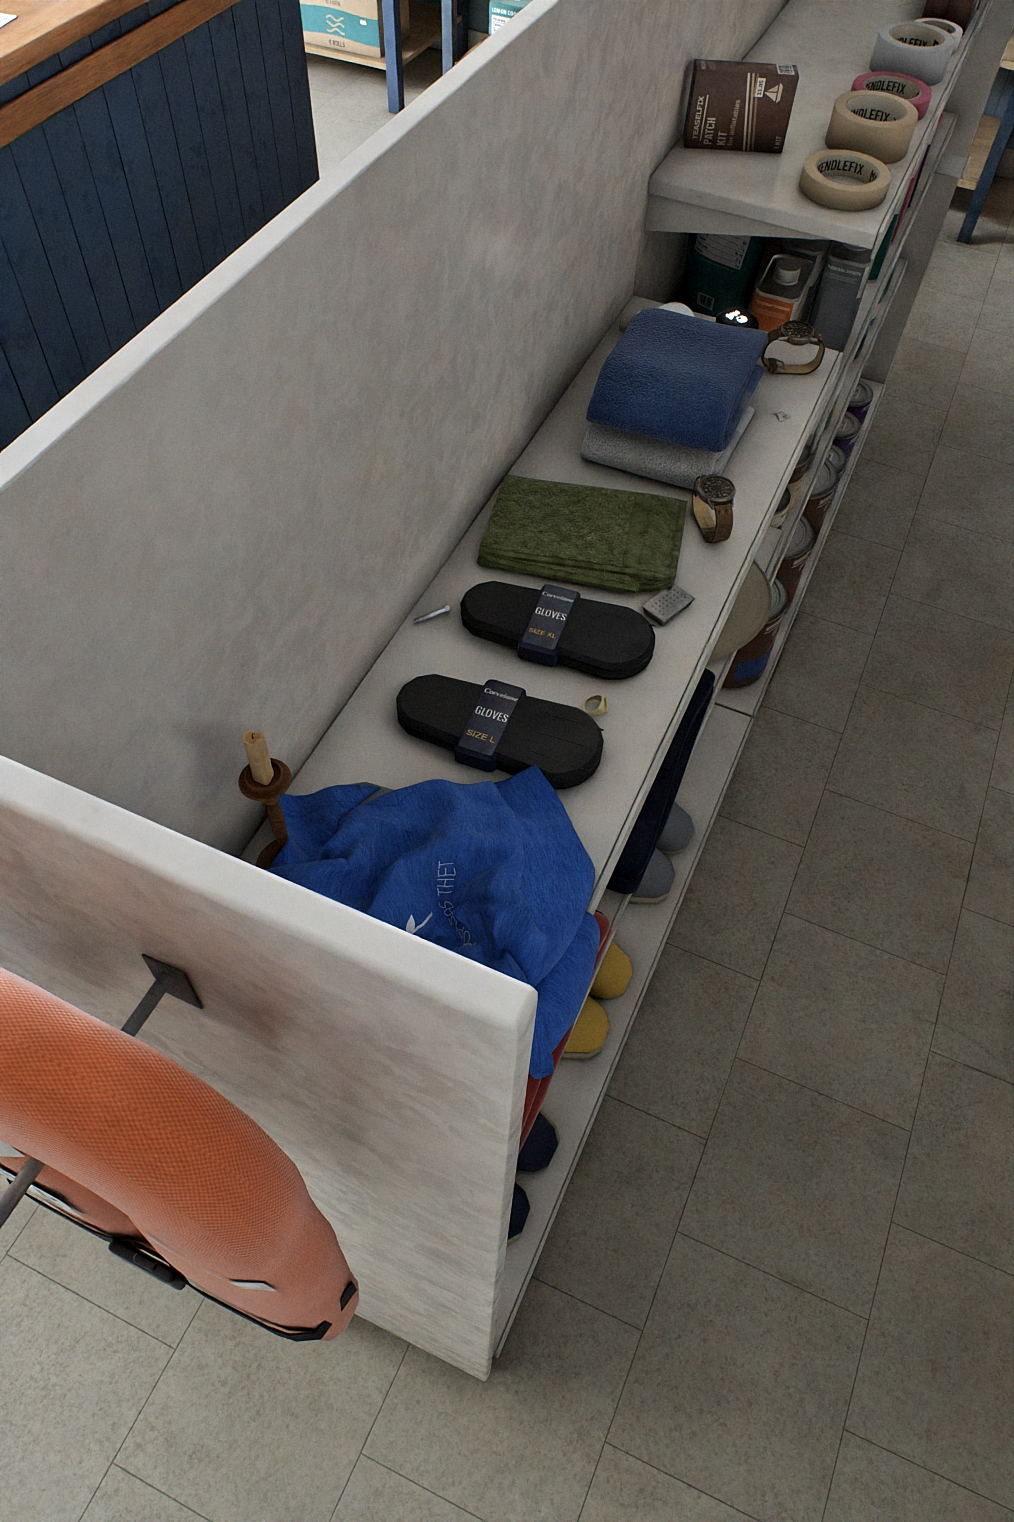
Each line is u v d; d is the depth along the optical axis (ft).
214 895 1.296
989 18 6.647
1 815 1.402
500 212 3.141
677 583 3.747
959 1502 4.668
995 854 6.664
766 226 4.393
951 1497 4.678
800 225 4.298
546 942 2.784
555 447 4.168
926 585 8.054
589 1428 4.800
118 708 2.234
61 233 7.155
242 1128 1.292
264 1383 4.865
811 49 5.246
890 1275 5.213
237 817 2.955
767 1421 4.834
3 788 1.374
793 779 6.957
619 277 4.537
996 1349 5.031
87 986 1.979
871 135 4.443
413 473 3.239
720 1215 5.358
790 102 4.397
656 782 4.250
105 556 2.015
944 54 4.938
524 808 3.139
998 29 6.670
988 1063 5.864
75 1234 5.213
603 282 4.348
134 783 2.397
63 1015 1.226
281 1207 1.359
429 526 3.521
